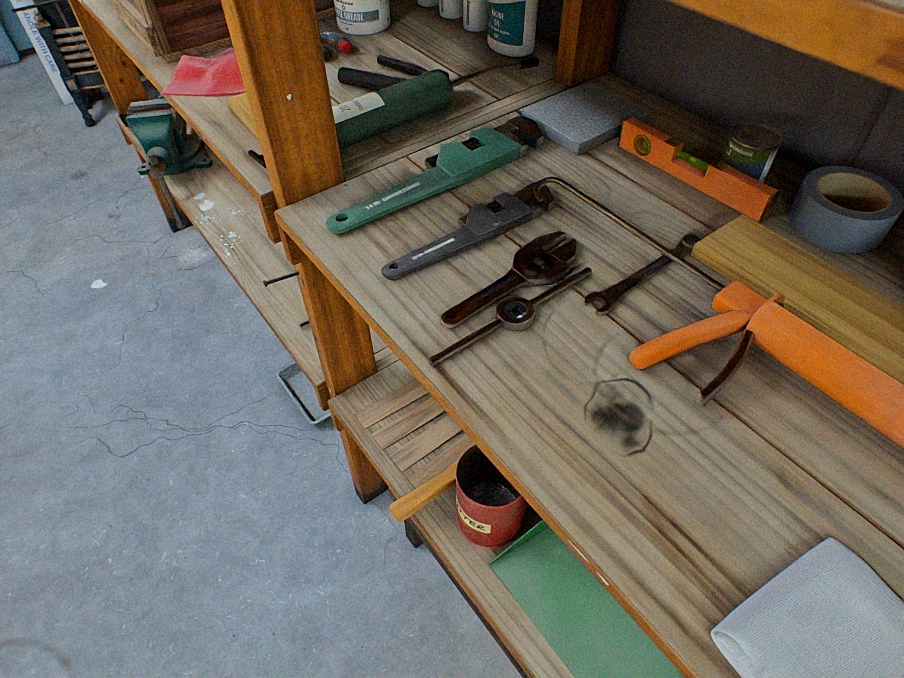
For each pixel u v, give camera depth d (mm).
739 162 774
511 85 999
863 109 752
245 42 643
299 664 1210
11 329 1820
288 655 1222
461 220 749
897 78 168
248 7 624
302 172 782
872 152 765
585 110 906
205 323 1824
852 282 658
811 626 440
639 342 632
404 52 1086
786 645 431
